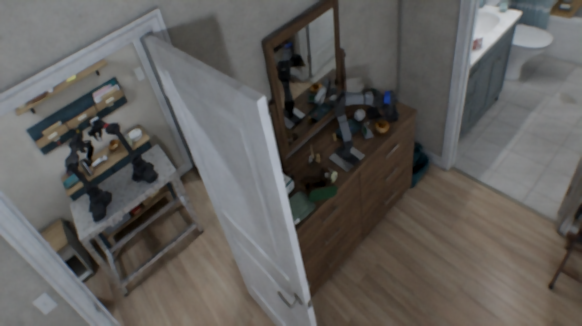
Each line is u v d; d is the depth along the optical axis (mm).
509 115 3611
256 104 1067
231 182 1708
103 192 2935
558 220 2703
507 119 3580
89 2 1464
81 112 3186
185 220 3667
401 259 2833
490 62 3210
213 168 1842
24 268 1676
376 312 2600
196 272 3201
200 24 1818
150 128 3693
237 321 2800
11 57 1360
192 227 3396
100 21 1515
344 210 2498
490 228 2835
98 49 1537
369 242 3001
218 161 1704
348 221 2596
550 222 2755
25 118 2930
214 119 1445
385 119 2641
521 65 3812
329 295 2769
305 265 2414
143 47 3394
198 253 3340
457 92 2826
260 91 2244
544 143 3274
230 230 2265
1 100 1379
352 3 2514
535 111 3566
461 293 2552
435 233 2918
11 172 3004
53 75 1463
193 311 2947
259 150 1228
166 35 1706
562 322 2288
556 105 3555
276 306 2329
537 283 2480
